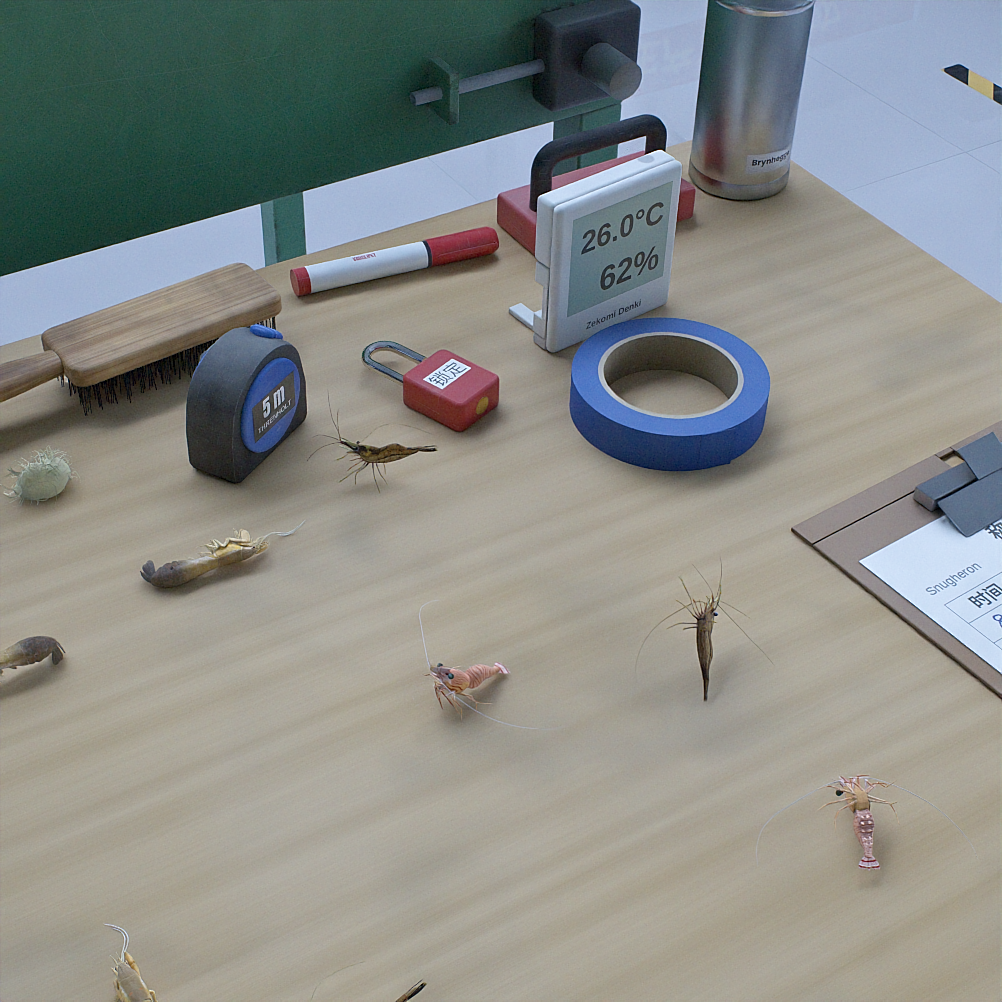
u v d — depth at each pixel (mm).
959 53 3129
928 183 2762
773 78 1087
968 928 703
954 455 942
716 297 1056
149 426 944
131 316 965
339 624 829
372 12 1162
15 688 791
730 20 1069
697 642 799
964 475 910
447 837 732
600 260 982
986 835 740
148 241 2570
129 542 870
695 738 778
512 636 825
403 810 742
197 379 883
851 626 837
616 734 779
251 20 1115
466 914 702
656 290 1032
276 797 746
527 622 833
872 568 864
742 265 1085
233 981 675
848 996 676
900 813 748
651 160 984
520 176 2746
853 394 983
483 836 733
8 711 780
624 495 909
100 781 750
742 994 676
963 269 2566
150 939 689
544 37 1233
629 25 1252
